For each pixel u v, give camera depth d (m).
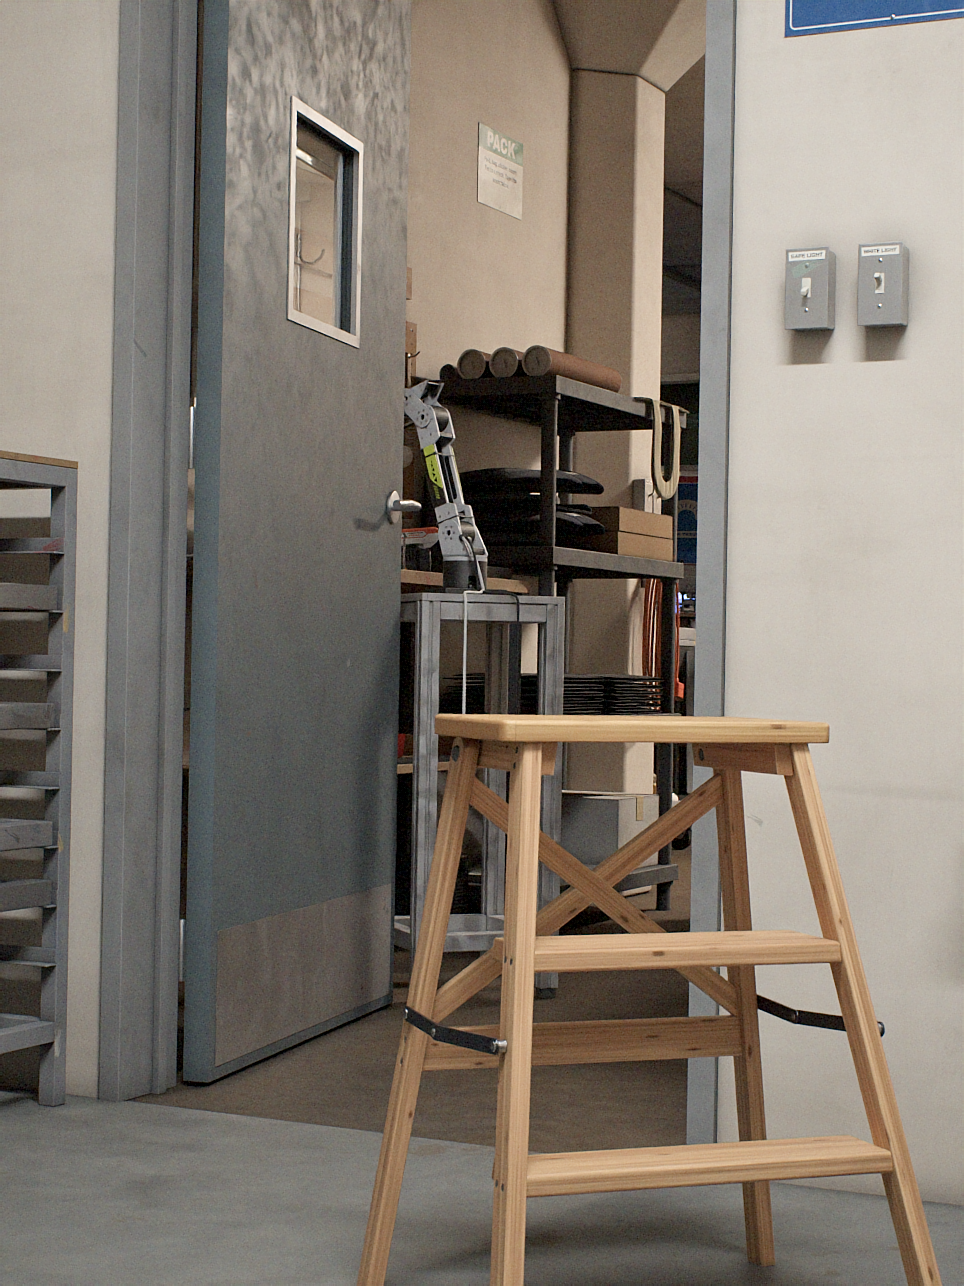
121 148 3.522
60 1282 2.483
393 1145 2.432
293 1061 3.886
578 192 6.665
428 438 4.823
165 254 3.581
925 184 2.963
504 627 4.970
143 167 3.525
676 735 2.318
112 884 3.507
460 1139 3.275
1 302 3.637
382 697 4.436
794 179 3.044
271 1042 3.891
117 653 3.510
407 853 5.500
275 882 3.901
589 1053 2.513
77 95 3.577
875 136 2.995
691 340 14.581
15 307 3.624
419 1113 3.458
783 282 3.048
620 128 6.705
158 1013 3.572
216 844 3.649
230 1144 3.204
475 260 6.124
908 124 2.975
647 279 6.807
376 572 4.390
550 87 6.546
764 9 3.067
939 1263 2.630
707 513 3.079
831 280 2.997
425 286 5.866
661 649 6.419
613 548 6.046
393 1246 2.662
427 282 5.875
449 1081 3.727
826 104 3.026
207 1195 2.897
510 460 6.336
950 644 2.938
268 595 3.850
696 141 9.795
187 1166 3.060
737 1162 2.218
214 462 3.644
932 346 2.956
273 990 3.896
